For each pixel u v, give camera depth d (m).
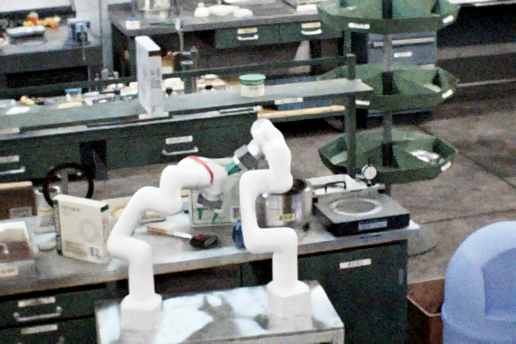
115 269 4.447
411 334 5.165
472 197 7.781
